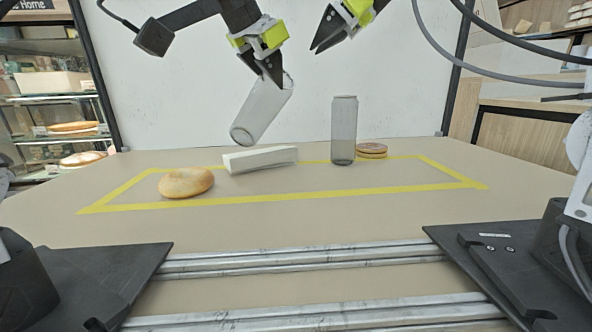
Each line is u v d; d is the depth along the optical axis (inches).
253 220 14.25
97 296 7.74
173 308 8.74
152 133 31.28
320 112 31.72
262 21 11.78
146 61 28.28
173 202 16.90
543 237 8.35
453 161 22.96
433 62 30.05
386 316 7.31
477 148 26.83
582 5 77.54
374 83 30.70
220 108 30.84
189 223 14.20
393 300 7.83
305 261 10.01
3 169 6.16
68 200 17.89
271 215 14.72
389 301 7.80
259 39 11.76
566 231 7.34
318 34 13.17
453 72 30.21
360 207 15.24
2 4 6.13
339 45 28.85
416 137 33.04
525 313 6.85
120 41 27.36
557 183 17.49
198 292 9.38
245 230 13.29
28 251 6.72
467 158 23.65
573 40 88.43
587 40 85.23
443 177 19.35
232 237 12.72
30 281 6.72
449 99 31.05
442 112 32.39
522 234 9.93
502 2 112.20
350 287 9.33
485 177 19.02
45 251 10.05
